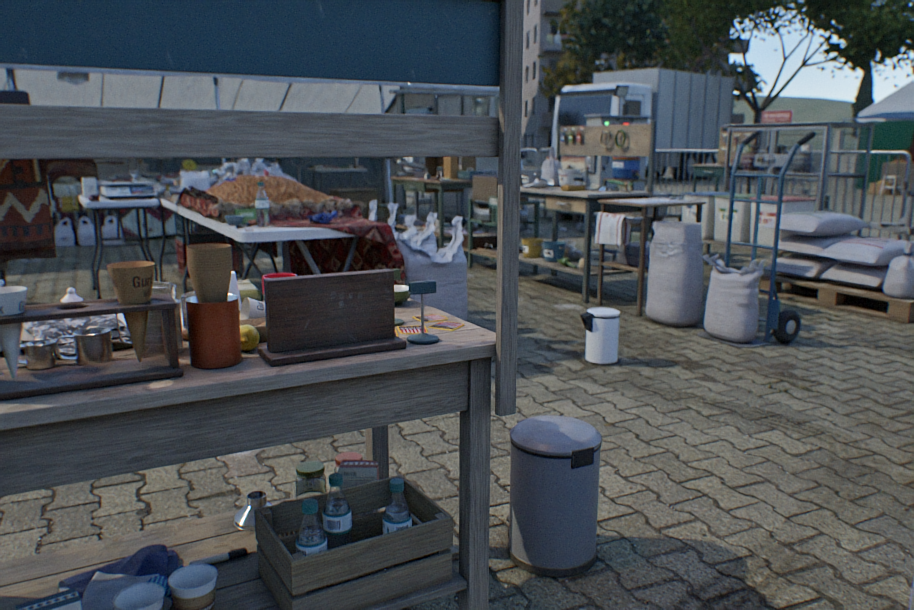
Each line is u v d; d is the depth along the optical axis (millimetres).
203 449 1320
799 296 5756
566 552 2016
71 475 1223
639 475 2663
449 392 1544
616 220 5109
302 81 8864
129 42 1115
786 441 2972
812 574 2047
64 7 1068
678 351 4280
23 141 1073
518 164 1452
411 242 3984
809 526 2311
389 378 1471
